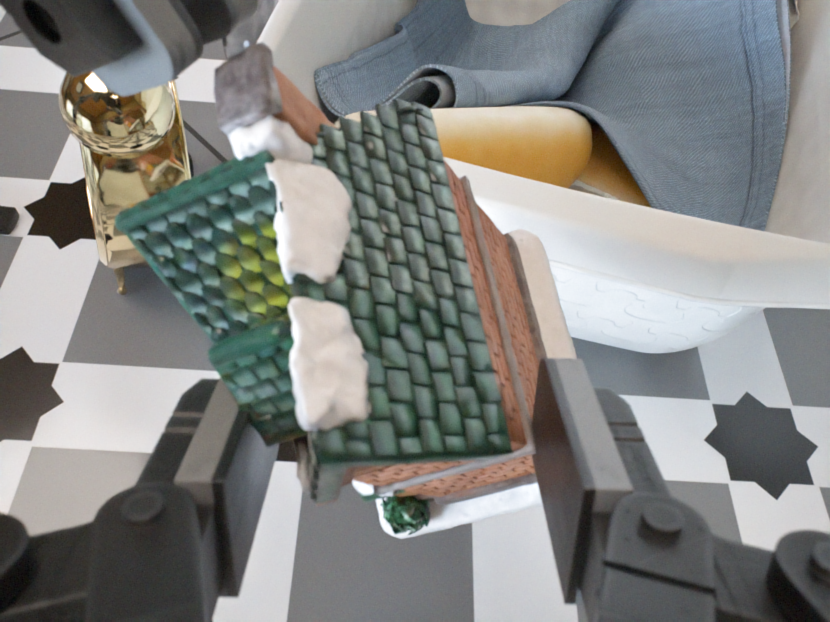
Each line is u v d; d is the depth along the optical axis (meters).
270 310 0.125
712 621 0.076
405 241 0.118
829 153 0.328
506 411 0.127
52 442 0.333
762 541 0.332
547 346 0.177
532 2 0.487
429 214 0.125
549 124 0.334
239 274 0.122
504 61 0.457
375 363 0.105
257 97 0.106
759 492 0.346
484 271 0.147
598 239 0.245
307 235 0.106
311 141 0.116
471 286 0.123
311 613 0.299
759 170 0.382
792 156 0.362
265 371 0.105
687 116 0.418
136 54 0.105
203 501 0.097
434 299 0.117
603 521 0.096
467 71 0.333
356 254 0.112
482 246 0.149
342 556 0.313
